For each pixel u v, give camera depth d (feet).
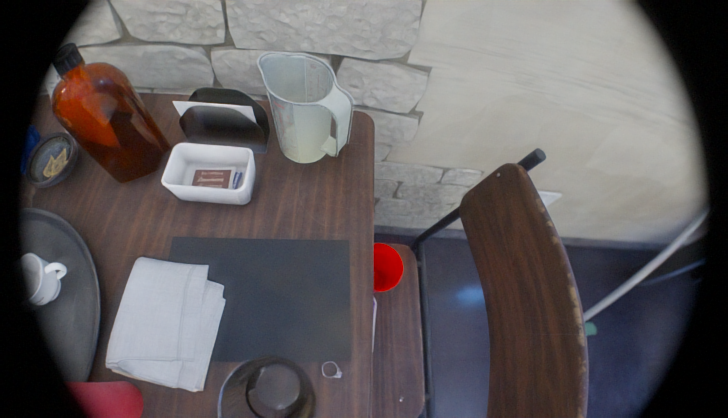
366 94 1.848
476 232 1.756
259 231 1.330
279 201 1.406
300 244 1.318
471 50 1.579
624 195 2.981
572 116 1.985
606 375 3.635
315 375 1.119
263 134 1.400
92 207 1.257
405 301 2.251
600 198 3.064
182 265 1.187
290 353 1.128
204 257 1.234
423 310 2.295
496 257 1.597
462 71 1.711
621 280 4.308
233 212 1.351
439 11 1.387
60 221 1.141
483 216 1.698
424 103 1.957
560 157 2.433
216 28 1.450
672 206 3.171
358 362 1.160
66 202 1.244
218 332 1.120
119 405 0.824
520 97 1.866
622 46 1.437
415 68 1.704
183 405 1.002
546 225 1.304
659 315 4.139
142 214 1.282
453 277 3.958
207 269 1.201
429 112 2.031
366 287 1.292
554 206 3.274
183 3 1.308
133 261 1.191
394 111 1.983
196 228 1.294
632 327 3.990
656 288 4.345
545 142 2.266
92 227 1.219
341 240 1.353
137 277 1.104
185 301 1.098
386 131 2.156
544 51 1.543
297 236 1.345
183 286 1.120
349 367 1.148
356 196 1.475
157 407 0.981
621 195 2.984
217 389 1.045
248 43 1.528
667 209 3.251
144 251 1.216
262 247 1.288
